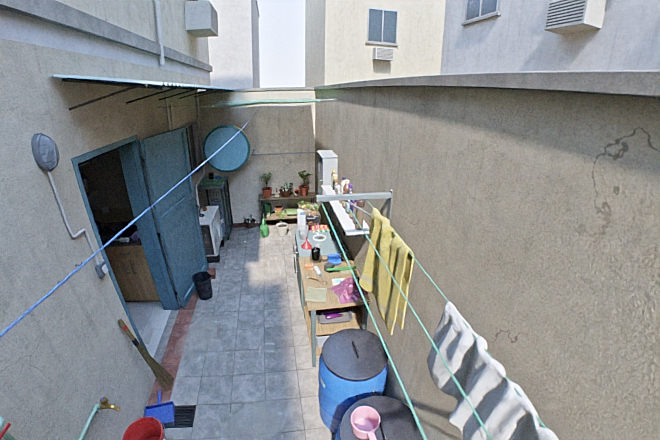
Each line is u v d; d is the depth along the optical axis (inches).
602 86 18.41
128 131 84.76
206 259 152.89
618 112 18.02
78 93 57.89
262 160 194.53
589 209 21.43
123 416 65.29
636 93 16.02
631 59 101.76
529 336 28.54
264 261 164.69
